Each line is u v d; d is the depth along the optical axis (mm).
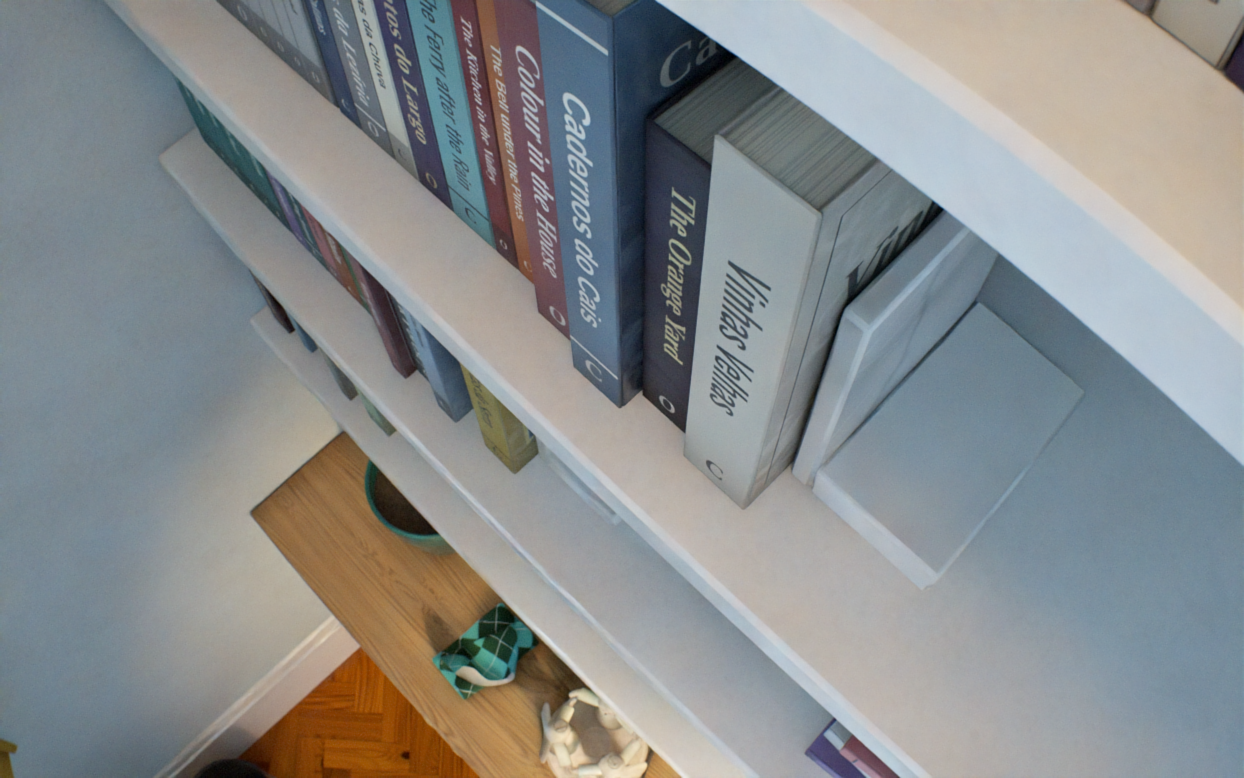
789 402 386
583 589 776
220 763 1869
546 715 1320
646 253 383
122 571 1374
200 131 945
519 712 1414
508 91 367
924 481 445
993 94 155
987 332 476
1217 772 403
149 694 1659
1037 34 162
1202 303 142
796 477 468
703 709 736
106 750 1660
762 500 466
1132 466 469
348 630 1466
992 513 440
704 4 188
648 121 319
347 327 873
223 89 577
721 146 282
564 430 481
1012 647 434
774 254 299
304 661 2033
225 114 573
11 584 1188
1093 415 481
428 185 532
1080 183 149
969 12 163
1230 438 153
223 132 861
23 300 938
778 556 455
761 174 276
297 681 2073
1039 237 162
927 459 450
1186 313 145
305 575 1499
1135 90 157
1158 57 160
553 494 808
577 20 283
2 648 1248
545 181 397
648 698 1052
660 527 461
